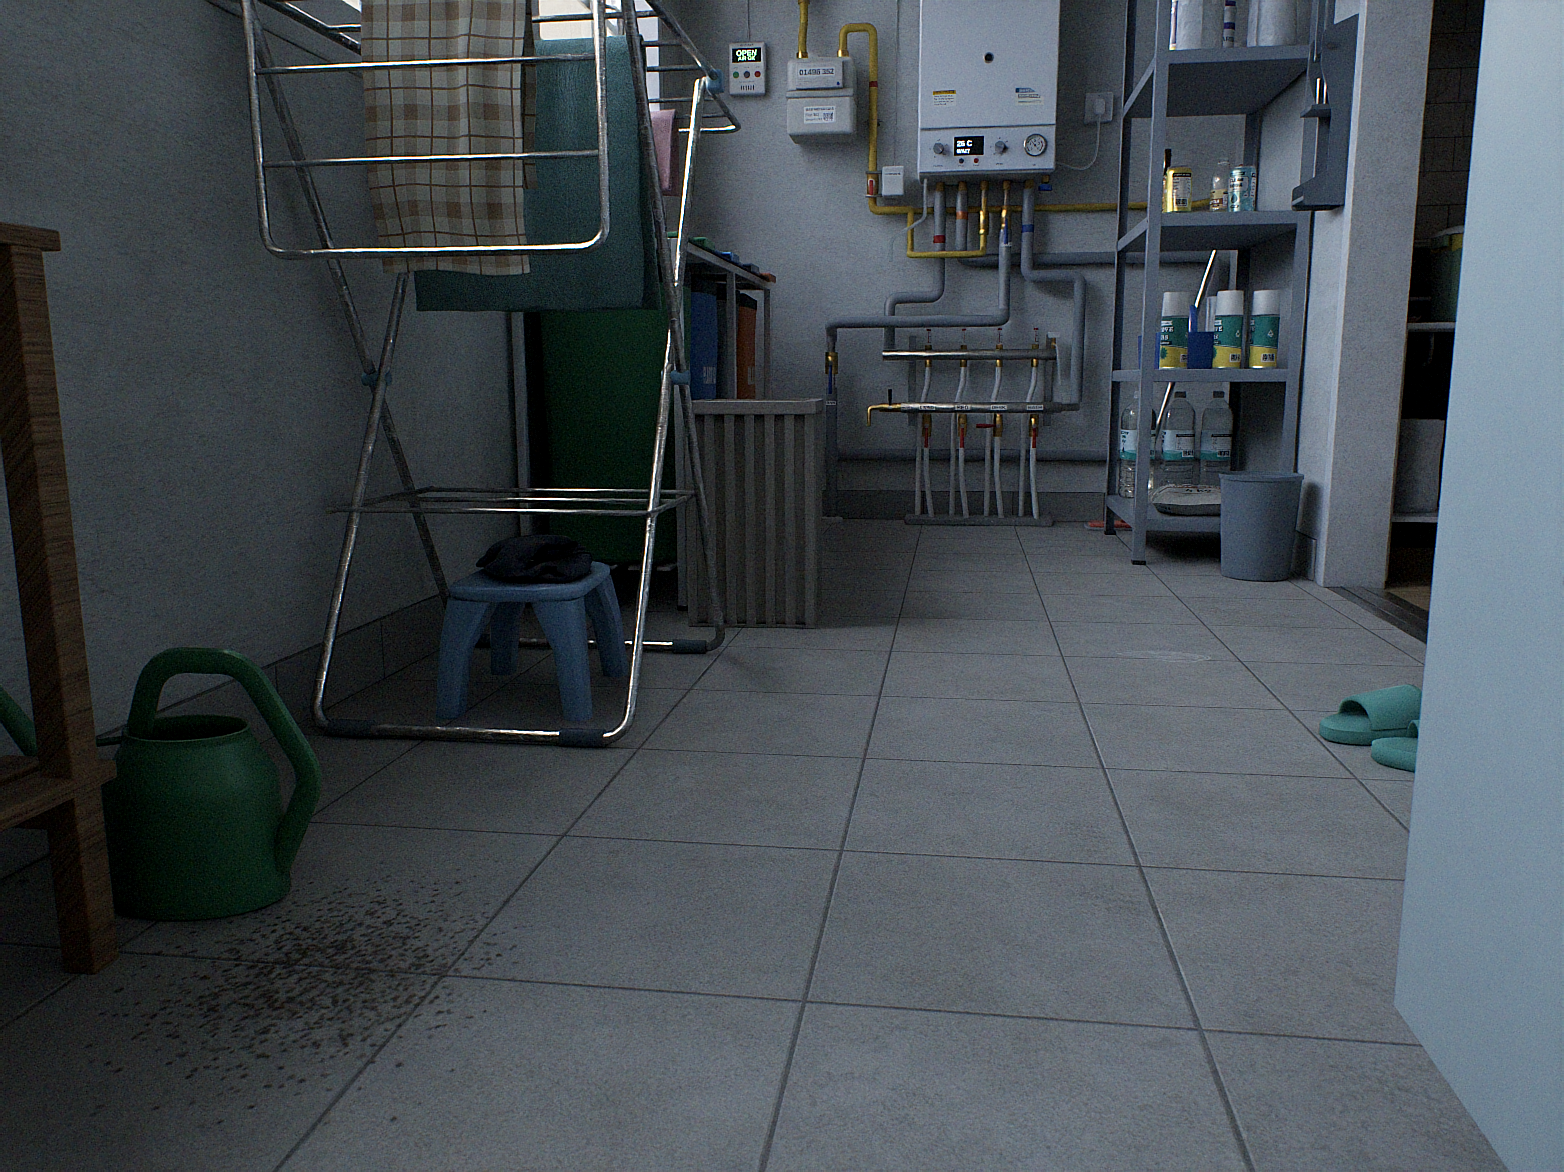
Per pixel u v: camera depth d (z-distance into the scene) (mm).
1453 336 3143
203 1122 772
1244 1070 825
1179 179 2913
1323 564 2691
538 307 1787
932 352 3822
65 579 922
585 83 1727
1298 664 1981
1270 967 968
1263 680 1878
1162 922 1048
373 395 1772
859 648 2112
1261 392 3303
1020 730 1619
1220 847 1214
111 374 1294
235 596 1525
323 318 1722
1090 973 960
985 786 1398
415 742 1577
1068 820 1290
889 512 4014
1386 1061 835
